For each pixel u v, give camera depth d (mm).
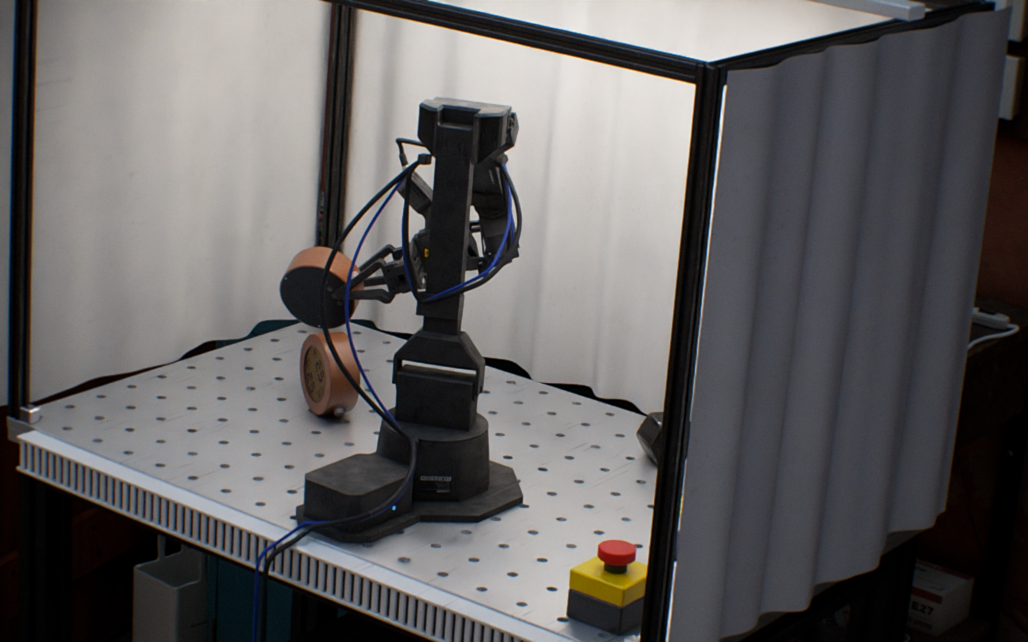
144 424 2986
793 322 2462
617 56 2334
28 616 3049
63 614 3055
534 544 2728
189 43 3107
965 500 3410
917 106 2559
